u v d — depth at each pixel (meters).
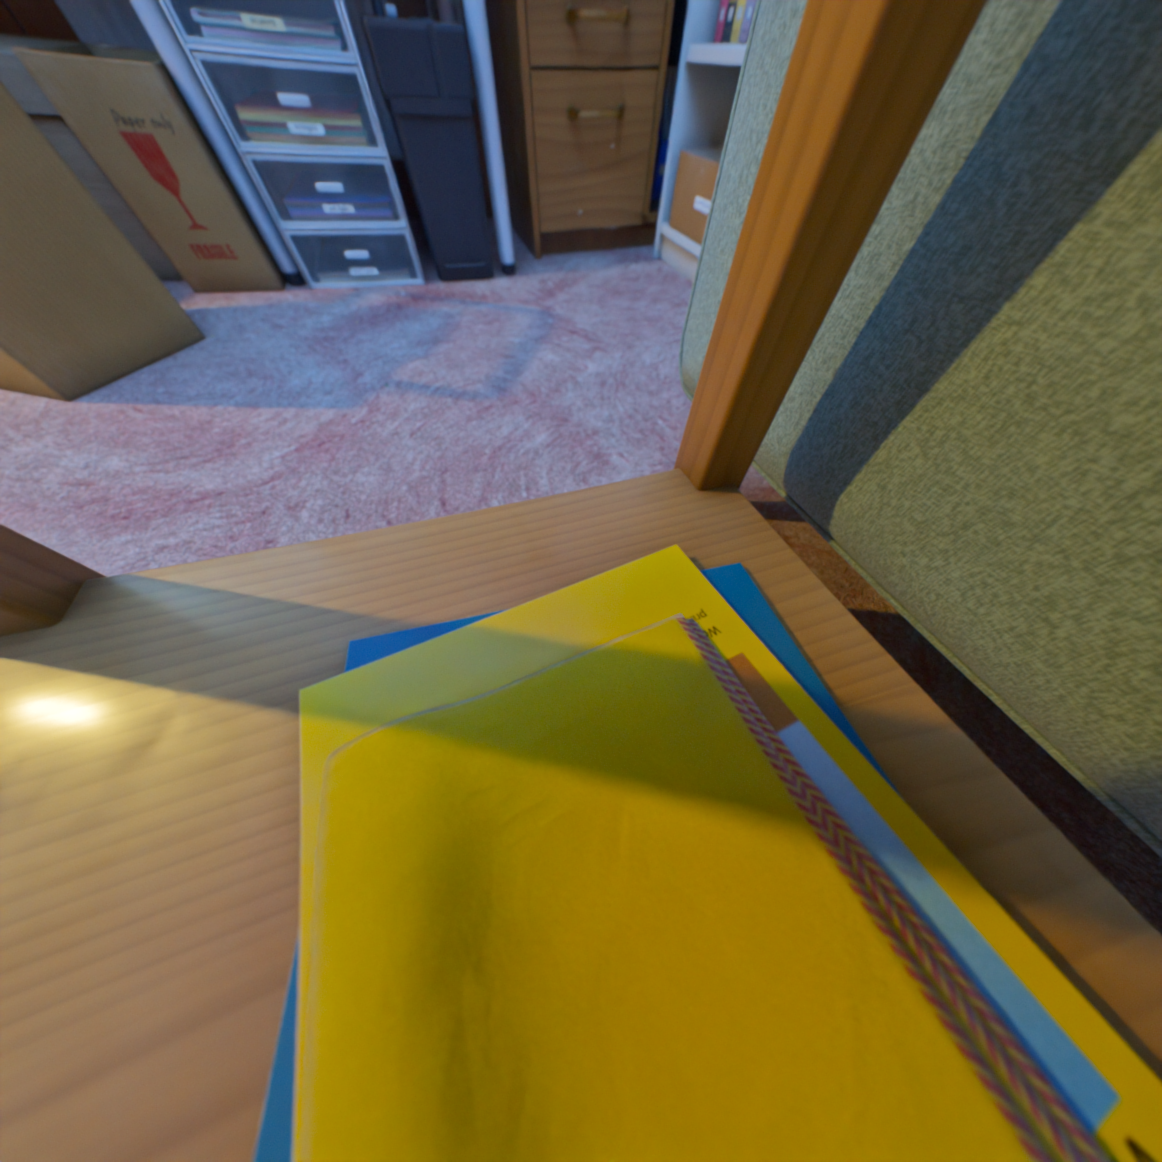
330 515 0.469
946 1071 0.090
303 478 0.509
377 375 0.680
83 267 0.589
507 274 0.998
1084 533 0.144
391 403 0.627
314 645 0.167
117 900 0.119
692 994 0.096
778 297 0.152
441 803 0.110
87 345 0.601
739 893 0.106
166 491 0.487
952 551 0.180
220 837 0.127
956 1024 0.094
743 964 0.099
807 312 0.162
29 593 0.166
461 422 0.600
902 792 0.136
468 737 0.124
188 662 0.162
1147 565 0.134
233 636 0.169
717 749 0.127
